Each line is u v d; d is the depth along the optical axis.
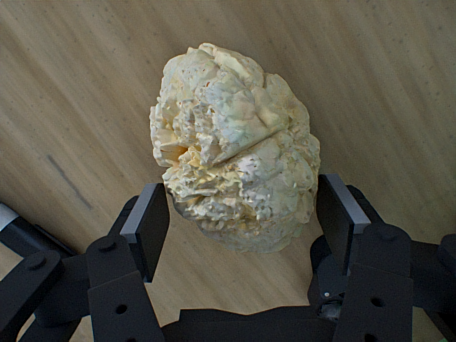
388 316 0.057
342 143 0.159
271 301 0.192
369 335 0.055
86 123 0.163
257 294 0.191
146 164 0.169
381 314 0.057
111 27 0.148
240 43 0.147
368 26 0.142
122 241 0.091
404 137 0.157
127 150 0.167
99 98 0.159
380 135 0.157
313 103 0.154
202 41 0.148
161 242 0.122
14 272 0.083
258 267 0.185
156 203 0.118
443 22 0.140
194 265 0.187
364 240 0.084
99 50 0.152
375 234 0.086
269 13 0.142
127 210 0.117
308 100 0.154
